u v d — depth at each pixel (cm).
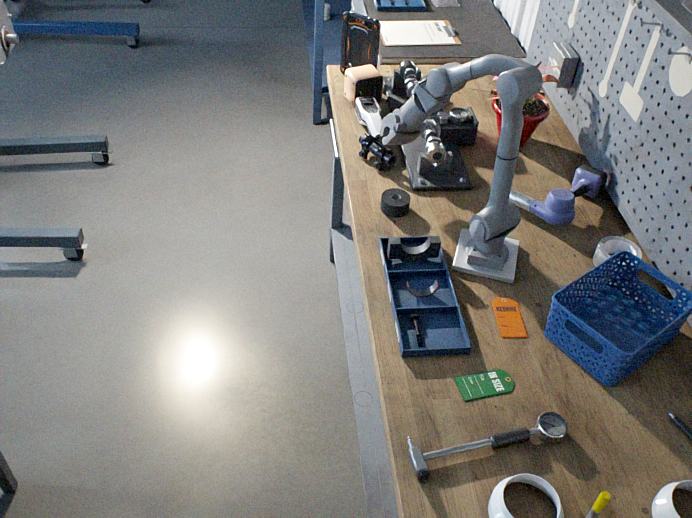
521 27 263.4
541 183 194.6
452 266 167.6
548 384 142.5
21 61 415.0
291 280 287.8
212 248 300.1
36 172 334.6
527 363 146.3
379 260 168.0
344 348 262.1
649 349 142.8
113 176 335.0
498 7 286.1
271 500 215.6
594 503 112.9
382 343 148.6
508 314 156.3
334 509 214.3
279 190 332.7
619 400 140.3
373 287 161.0
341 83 231.7
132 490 215.9
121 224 309.1
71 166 339.4
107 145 334.0
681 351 150.7
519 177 196.3
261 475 221.7
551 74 200.2
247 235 307.5
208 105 387.5
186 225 310.6
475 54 252.1
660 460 130.4
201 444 229.0
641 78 170.7
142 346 258.4
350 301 253.1
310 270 292.7
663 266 163.7
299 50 442.1
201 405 240.3
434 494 123.2
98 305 272.6
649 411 138.6
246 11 482.2
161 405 239.5
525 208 181.3
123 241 300.8
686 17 121.9
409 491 123.4
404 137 179.6
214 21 468.0
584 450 131.3
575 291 163.1
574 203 175.3
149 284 282.3
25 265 287.2
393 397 138.3
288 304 277.6
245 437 231.7
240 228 310.8
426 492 123.4
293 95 399.9
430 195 188.1
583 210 186.3
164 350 257.4
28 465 220.6
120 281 282.8
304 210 322.3
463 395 139.2
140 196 324.5
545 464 128.7
